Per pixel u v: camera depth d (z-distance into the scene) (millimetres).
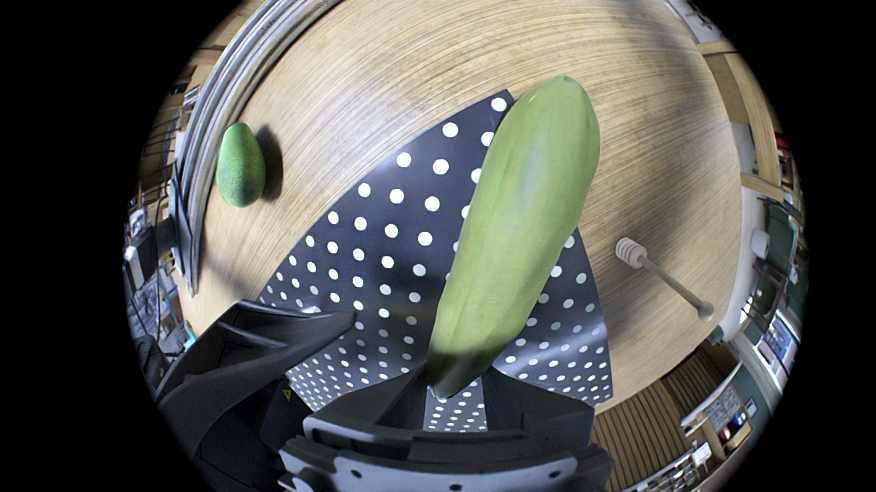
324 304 195
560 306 187
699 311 71
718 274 172
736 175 106
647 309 192
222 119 80
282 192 147
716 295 188
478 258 61
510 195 51
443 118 128
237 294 204
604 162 135
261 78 88
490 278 62
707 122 92
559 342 207
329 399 290
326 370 247
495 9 84
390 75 112
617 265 170
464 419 281
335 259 173
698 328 216
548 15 82
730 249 153
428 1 79
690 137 109
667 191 138
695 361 1232
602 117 120
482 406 261
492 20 90
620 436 1089
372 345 214
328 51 94
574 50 96
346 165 141
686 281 177
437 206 154
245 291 199
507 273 60
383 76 112
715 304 196
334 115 123
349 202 152
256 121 112
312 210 155
